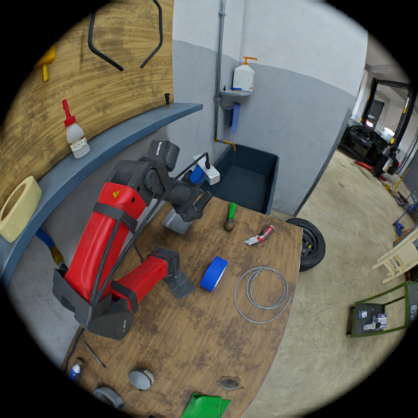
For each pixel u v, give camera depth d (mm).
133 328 328
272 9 352
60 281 97
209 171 319
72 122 133
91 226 146
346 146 3623
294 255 554
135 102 295
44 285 163
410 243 632
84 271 118
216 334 352
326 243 1557
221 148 1260
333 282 1201
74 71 103
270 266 524
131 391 136
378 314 613
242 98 1108
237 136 1416
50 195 115
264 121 1191
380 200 2303
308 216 1854
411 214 2059
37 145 109
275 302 427
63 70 80
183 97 528
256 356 293
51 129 127
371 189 2572
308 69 679
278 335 340
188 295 440
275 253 562
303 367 608
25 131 72
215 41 472
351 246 1503
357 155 3199
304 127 1060
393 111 3718
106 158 194
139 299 235
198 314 397
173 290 438
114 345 261
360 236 1609
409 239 674
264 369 253
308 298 1120
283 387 483
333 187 2383
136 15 101
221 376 242
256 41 659
